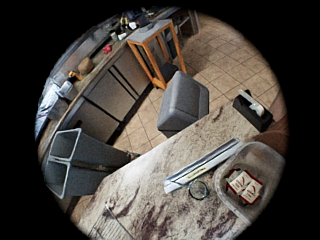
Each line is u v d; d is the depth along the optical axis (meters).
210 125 0.450
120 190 0.489
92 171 0.942
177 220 0.364
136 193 0.457
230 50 1.695
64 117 1.077
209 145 0.423
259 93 1.265
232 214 0.312
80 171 0.831
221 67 1.628
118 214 0.448
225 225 0.307
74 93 1.097
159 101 1.823
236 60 1.577
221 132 0.424
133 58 1.433
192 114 0.669
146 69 1.573
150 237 0.370
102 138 1.592
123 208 0.451
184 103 0.659
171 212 0.382
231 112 0.437
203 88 0.781
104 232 0.436
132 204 0.444
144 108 1.890
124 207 0.451
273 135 0.272
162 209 0.397
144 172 0.480
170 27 1.045
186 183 0.402
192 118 0.661
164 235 0.358
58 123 1.074
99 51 1.424
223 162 0.383
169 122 0.711
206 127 0.454
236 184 0.317
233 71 1.523
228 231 0.295
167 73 1.535
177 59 2.076
